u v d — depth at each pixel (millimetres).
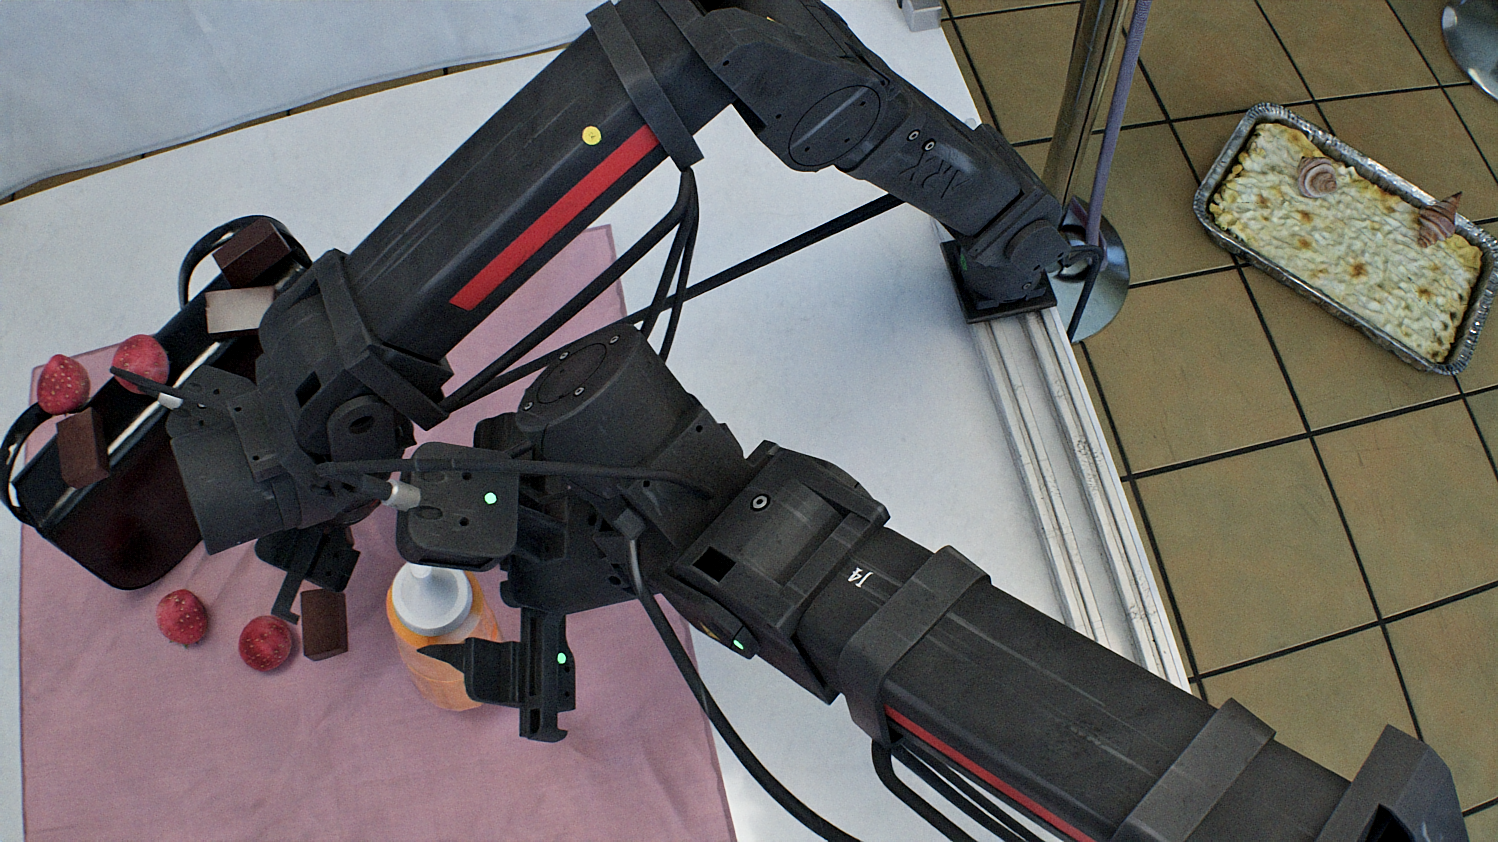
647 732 748
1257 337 1779
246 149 971
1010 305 841
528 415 466
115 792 736
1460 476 1663
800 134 509
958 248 851
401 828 725
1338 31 2057
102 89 896
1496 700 1512
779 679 761
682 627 777
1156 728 330
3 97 871
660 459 453
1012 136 1957
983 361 843
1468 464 1671
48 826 725
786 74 469
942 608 381
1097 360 1771
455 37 967
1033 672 357
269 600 794
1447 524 1631
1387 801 284
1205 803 307
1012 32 2060
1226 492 1672
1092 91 1431
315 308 515
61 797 734
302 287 514
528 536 511
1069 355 852
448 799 733
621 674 765
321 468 433
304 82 966
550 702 534
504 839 721
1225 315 1797
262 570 804
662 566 465
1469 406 1715
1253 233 1791
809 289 883
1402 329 1714
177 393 563
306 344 508
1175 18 2070
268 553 667
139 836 723
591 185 492
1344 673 1547
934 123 596
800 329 869
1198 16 2072
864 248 897
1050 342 838
